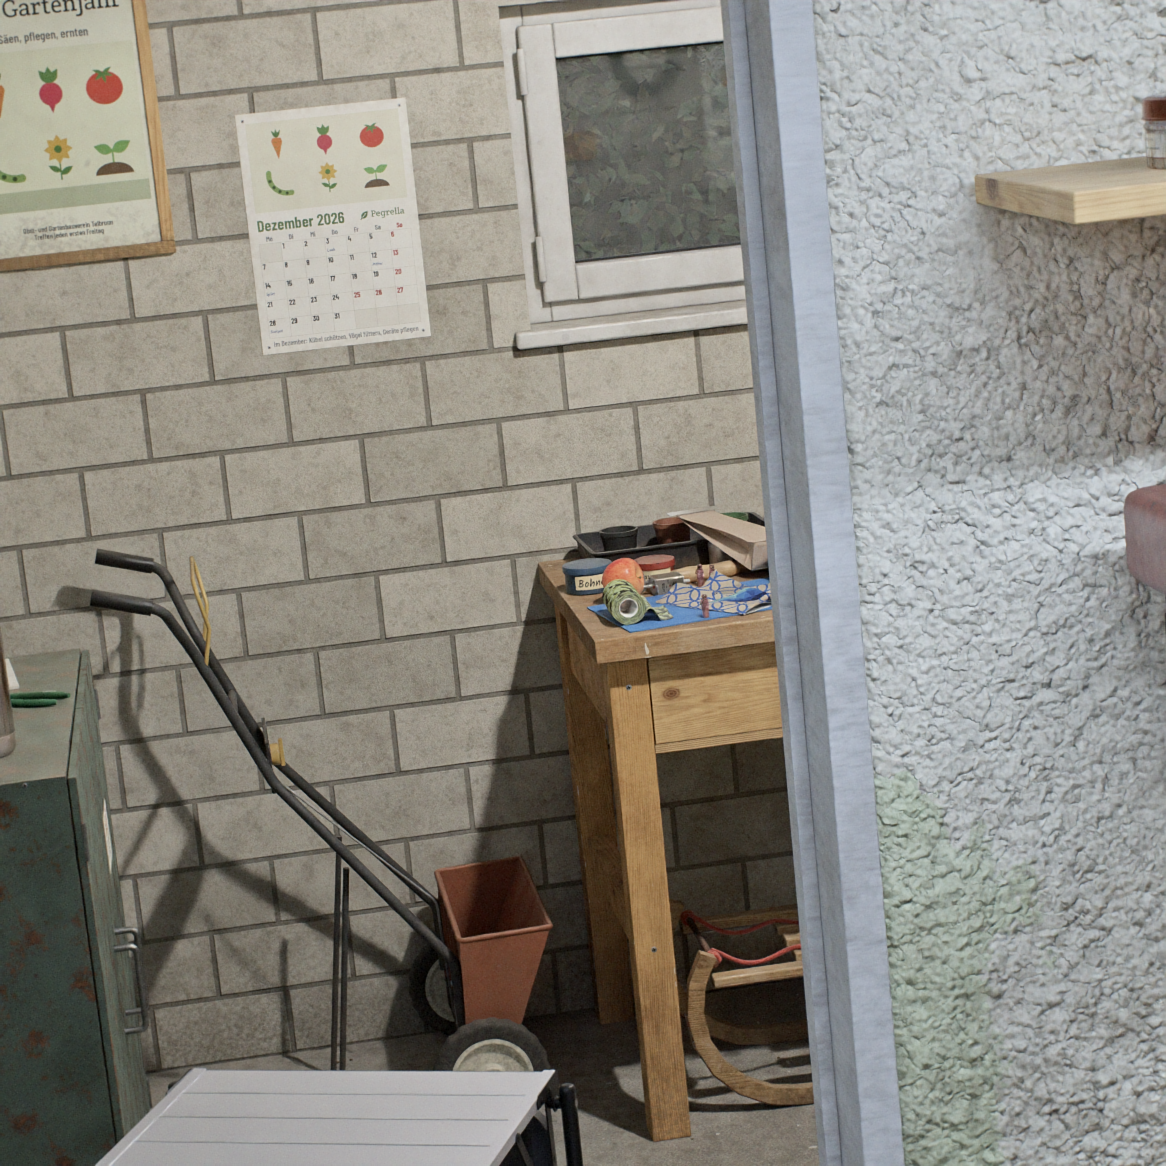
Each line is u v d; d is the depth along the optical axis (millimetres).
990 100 1963
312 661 5277
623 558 4858
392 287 5173
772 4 1927
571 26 5200
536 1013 5459
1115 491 2026
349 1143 2797
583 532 5305
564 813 5396
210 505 5199
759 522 5237
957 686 2035
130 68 5032
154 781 5275
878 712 2032
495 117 5147
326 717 5299
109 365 5129
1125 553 2034
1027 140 1972
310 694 5287
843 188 1960
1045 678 2044
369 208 5142
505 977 4921
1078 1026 2093
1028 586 2029
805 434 1984
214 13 5046
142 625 5220
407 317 5187
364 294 5168
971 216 1976
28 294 5087
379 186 5138
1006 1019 2086
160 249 5091
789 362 2002
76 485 5158
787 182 1950
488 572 5294
